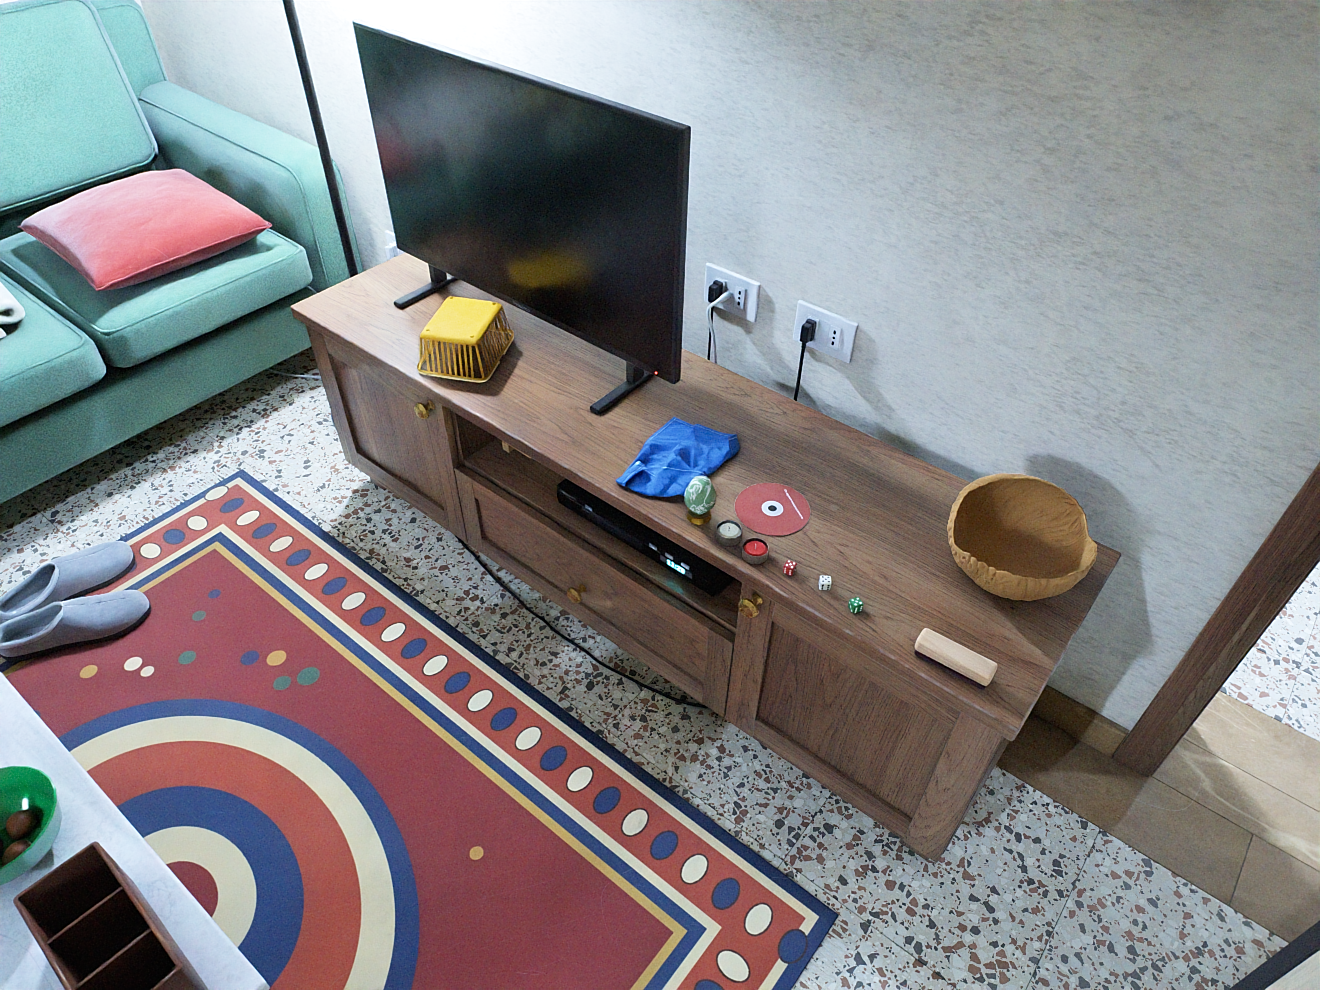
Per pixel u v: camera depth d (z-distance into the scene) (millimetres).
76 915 974
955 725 1218
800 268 1526
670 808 1567
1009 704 1154
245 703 1702
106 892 991
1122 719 1608
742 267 1605
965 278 1344
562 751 1643
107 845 1046
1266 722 1726
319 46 2046
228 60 2323
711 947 1400
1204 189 1084
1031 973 1388
